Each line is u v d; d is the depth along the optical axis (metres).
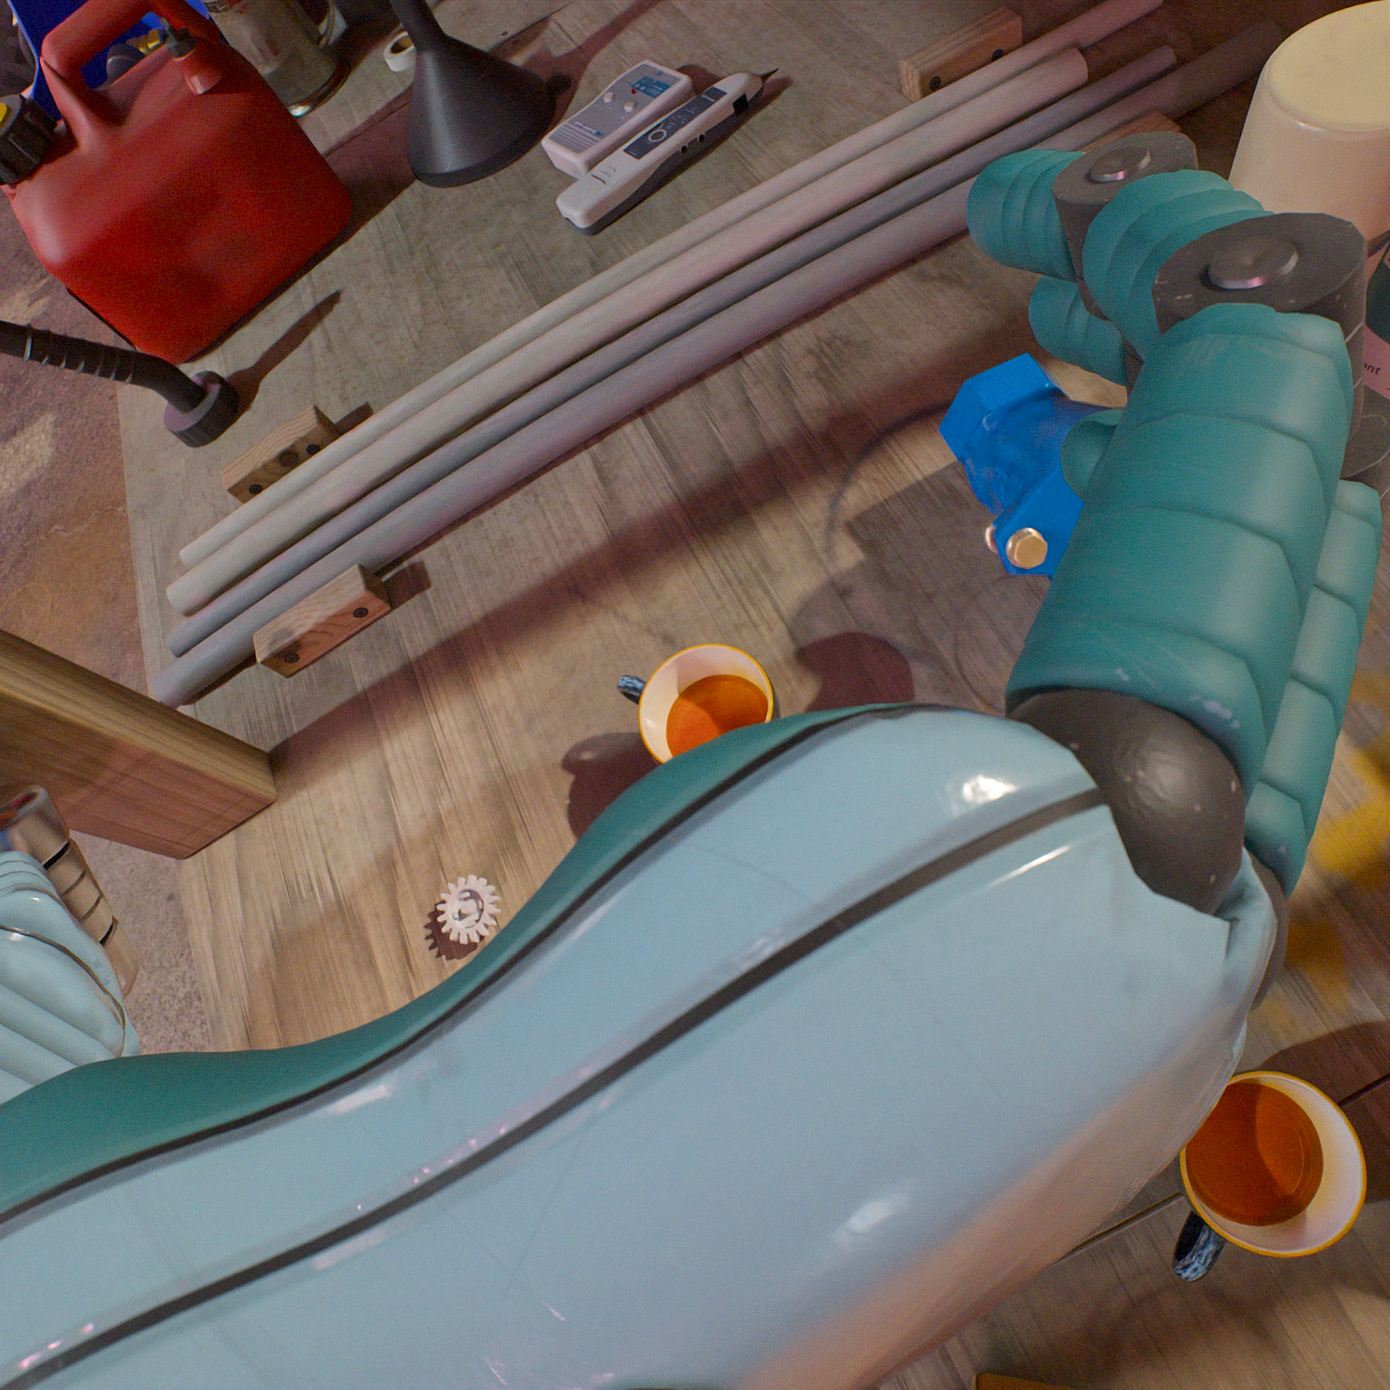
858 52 0.635
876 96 0.610
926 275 0.536
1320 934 0.354
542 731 0.500
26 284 3.050
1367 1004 0.339
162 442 0.712
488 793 0.496
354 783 0.525
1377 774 0.368
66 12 0.949
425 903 0.484
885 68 0.619
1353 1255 0.312
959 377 0.503
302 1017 0.482
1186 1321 0.320
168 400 0.660
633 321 0.574
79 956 0.228
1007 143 0.534
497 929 0.467
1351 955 0.348
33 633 2.268
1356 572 0.056
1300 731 0.051
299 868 0.517
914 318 0.527
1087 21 0.553
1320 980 0.348
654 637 0.500
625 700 0.492
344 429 0.640
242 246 0.683
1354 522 0.058
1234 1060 0.051
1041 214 0.074
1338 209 0.282
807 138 0.613
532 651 0.520
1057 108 0.530
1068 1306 0.334
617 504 0.540
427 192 0.725
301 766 0.542
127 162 0.599
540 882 0.469
